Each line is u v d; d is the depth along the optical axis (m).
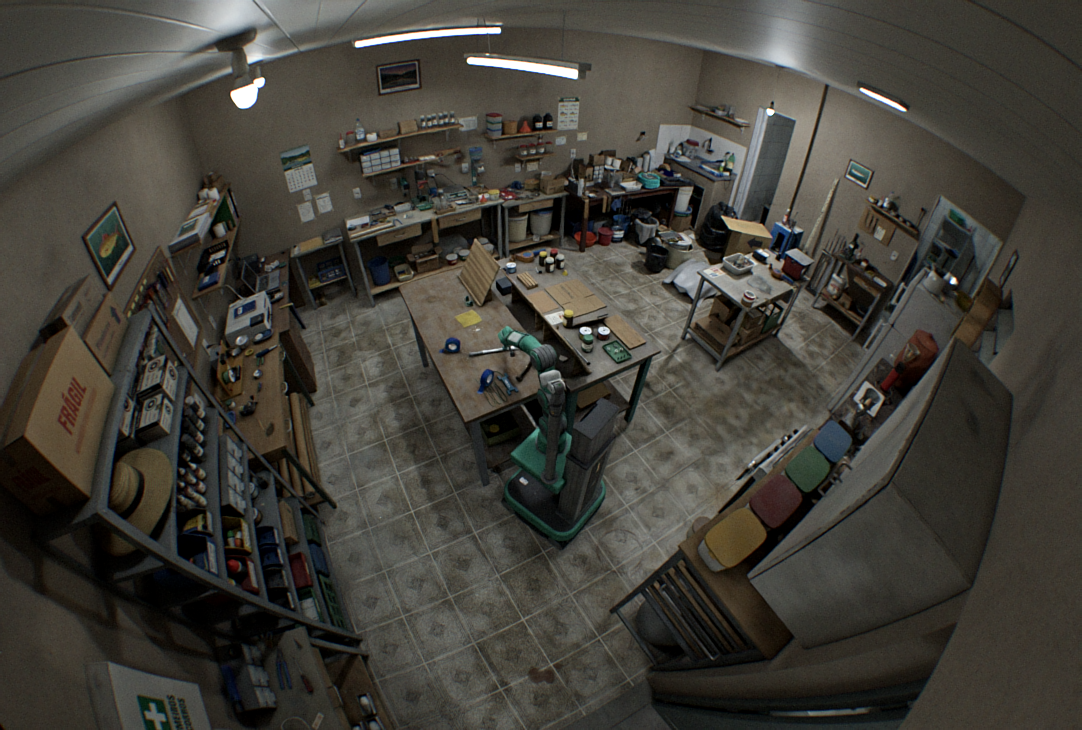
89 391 0.591
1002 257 1.917
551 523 2.261
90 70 0.156
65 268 0.734
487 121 3.816
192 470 1.175
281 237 3.507
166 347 1.561
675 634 1.399
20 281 0.453
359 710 1.415
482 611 2.074
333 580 2.012
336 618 1.835
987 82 0.171
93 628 0.403
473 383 2.242
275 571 1.421
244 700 0.834
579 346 2.570
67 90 0.150
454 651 1.880
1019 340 0.760
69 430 0.471
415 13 1.003
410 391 3.272
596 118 4.503
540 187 4.470
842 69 0.921
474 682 1.750
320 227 3.700
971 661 0.185
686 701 1.269
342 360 3.493
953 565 0.358
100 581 0.533
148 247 1.512
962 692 0.154
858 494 0.577
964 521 0.405
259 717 0.869
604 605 2.122
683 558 1.201
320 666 1.183
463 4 0.877
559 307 2.848
